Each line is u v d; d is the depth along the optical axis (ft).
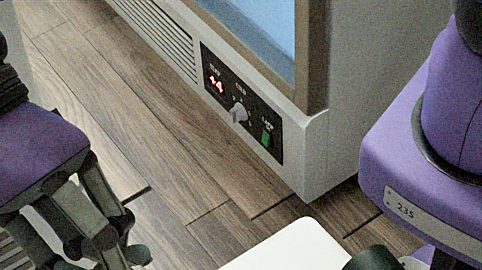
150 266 6.155
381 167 2.881
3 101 1.882
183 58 6.680
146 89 7.349
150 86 7.371
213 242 6.272
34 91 2.815
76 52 7.708
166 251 6.237
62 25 7.972
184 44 6.548
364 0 5.071
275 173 6.676
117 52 7.679
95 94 7.338
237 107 6.143
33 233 1.975
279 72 5.563
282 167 6.106
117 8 7.482
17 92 1.916
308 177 5.926
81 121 7.134
